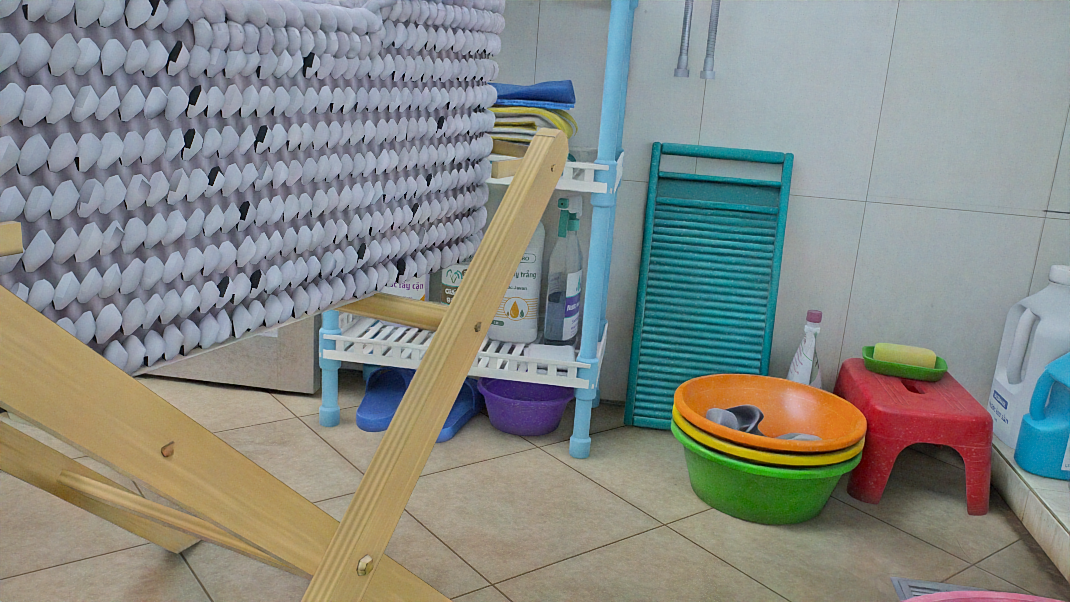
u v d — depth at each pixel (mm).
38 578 1069
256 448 1453
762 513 1315
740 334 1611
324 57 598
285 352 1650
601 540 1249
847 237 1614
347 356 1511
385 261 727
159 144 486
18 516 1200
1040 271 1581
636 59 1590
